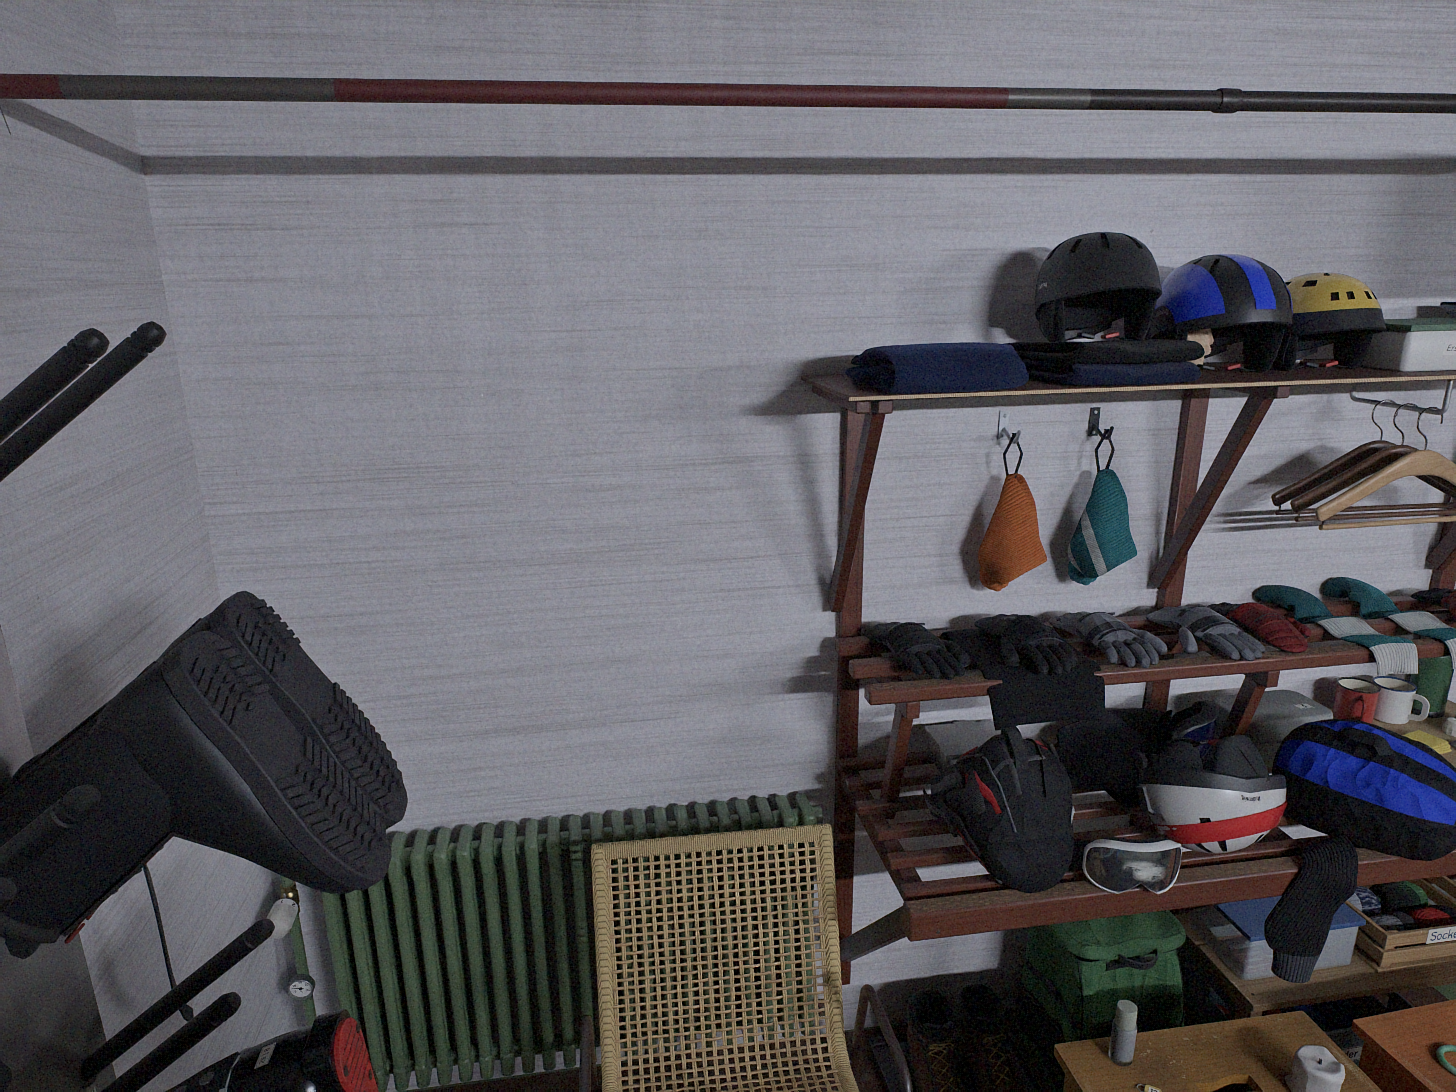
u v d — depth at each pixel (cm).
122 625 139.6
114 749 84.6
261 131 156.5
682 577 190.6
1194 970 231.7
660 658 195.0
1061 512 199.7
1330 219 190.3
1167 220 185.0
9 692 101.9
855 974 226.5
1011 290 184.2
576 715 195.7
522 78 160.3
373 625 183.5
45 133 126.6
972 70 171.3
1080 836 175.4
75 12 136.5
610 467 181.9
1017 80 173.0
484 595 185.3
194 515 167.8
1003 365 151.1
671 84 120.5
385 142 159.9
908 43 168.3
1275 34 177.9
